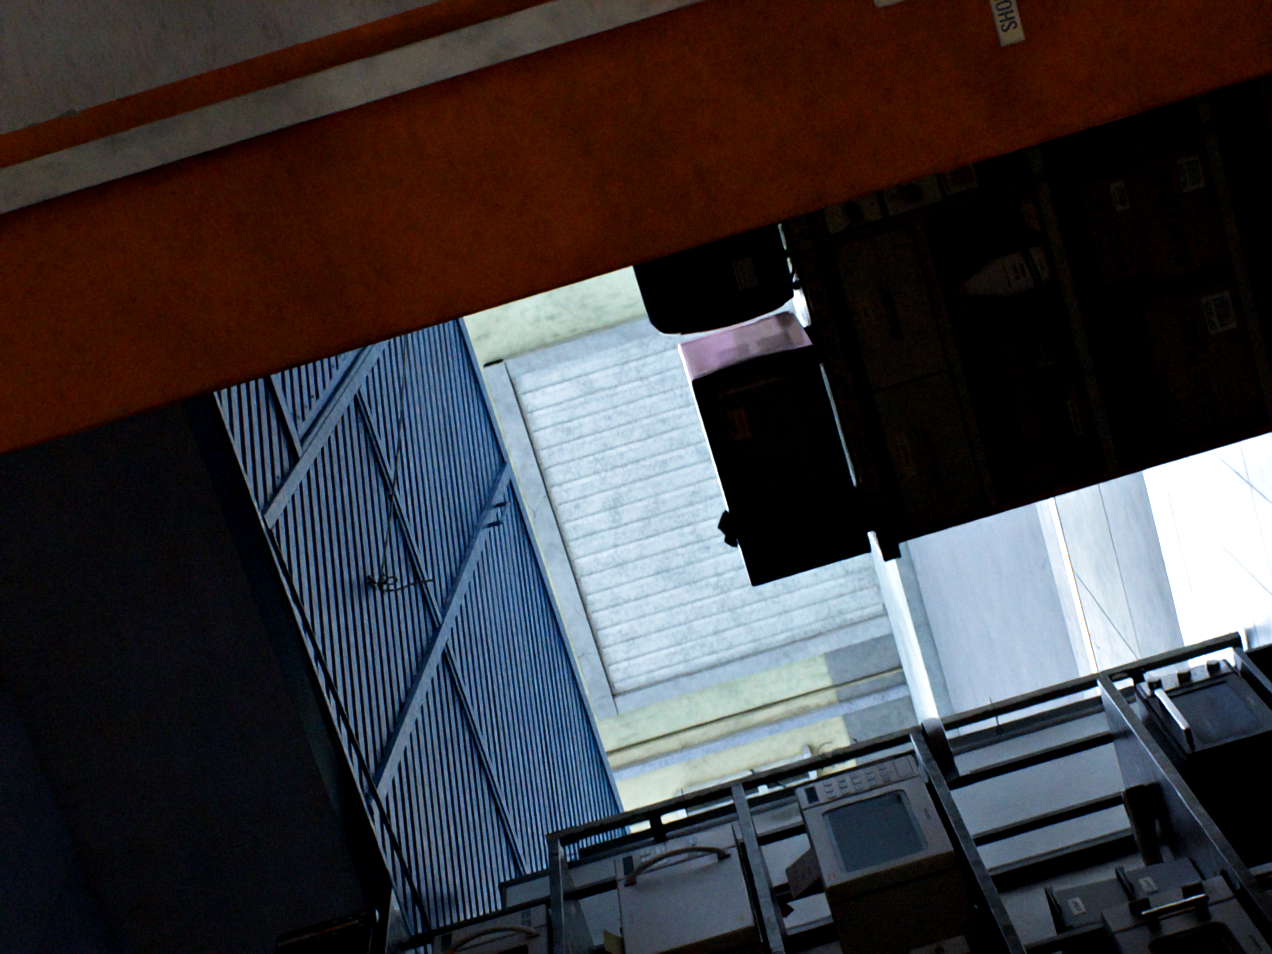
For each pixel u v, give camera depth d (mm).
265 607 5595
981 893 4845
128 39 1131
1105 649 9192
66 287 1160
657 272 5149
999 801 6210
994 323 5500
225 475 5490
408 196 1157
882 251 4981
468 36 1129
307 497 5997
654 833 6617
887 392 5059
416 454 7103
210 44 1134
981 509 5136
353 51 1138
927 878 5012
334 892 7419
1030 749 6454
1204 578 6901
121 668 7154
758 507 5165
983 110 1161
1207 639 6599
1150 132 5047
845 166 1165
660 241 1169
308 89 1131
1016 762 5675
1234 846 5250
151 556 7056
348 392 6521
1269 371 5103
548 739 7844
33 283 1159
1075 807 5720
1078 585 9389
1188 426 5144
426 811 6337
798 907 5973
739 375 5094
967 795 6299
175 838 7330
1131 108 1165
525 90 1147
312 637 5637
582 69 1146
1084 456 5299
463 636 7142
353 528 6318
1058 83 1160
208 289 1164
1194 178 5017
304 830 7350
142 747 7234
